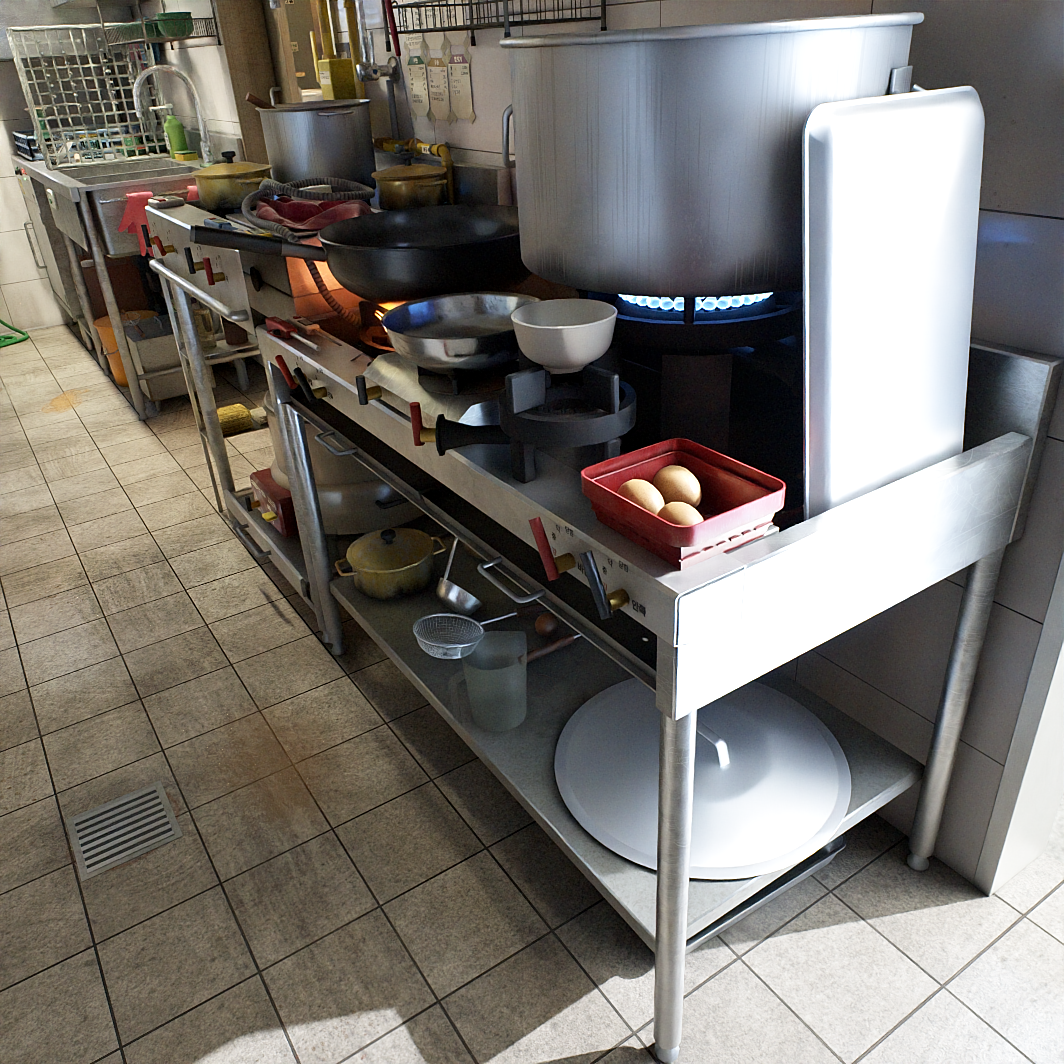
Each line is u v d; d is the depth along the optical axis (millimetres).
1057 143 979
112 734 1844
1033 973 1279
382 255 1353
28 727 1878
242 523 2408
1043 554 1142
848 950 1326
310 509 1857
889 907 1387
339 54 2377
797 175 877
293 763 1740
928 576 1054
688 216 891
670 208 892
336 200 1815
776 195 881
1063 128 970
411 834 1567
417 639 1656
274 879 1497
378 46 2191
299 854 1541
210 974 1348
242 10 3086
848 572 953
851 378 919
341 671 1989
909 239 910
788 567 888
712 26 801
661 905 1048
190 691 1956
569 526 935
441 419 1064
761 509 849
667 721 911
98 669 2045
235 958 1370
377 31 2172
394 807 1625
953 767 1342
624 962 1329
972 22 1014
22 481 3004
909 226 904
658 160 874
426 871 1495
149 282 3754
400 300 1409
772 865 1216
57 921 1447
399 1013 1278
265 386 3731
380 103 2274
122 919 1444
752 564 854
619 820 1290
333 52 2330
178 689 1964
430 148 2020
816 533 897
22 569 2474
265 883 1491
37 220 4301
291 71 3135
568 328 935
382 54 2187
